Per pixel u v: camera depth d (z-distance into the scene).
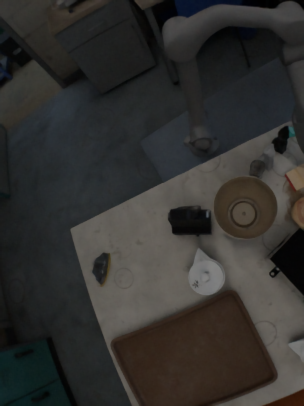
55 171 1.875
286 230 0.607
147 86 1.828
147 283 0.684
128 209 0.766
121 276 0.713
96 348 1.386
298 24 0.317
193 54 0.405
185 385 0.562
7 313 1.649
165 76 1.805
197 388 0.550
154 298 0.666
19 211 1.893
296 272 0.489
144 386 0.592
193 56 0.411
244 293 0.597
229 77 1.631
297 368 0.489
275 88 0.799
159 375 0.591
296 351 0.468
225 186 0.603
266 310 0.566
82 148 1.849
